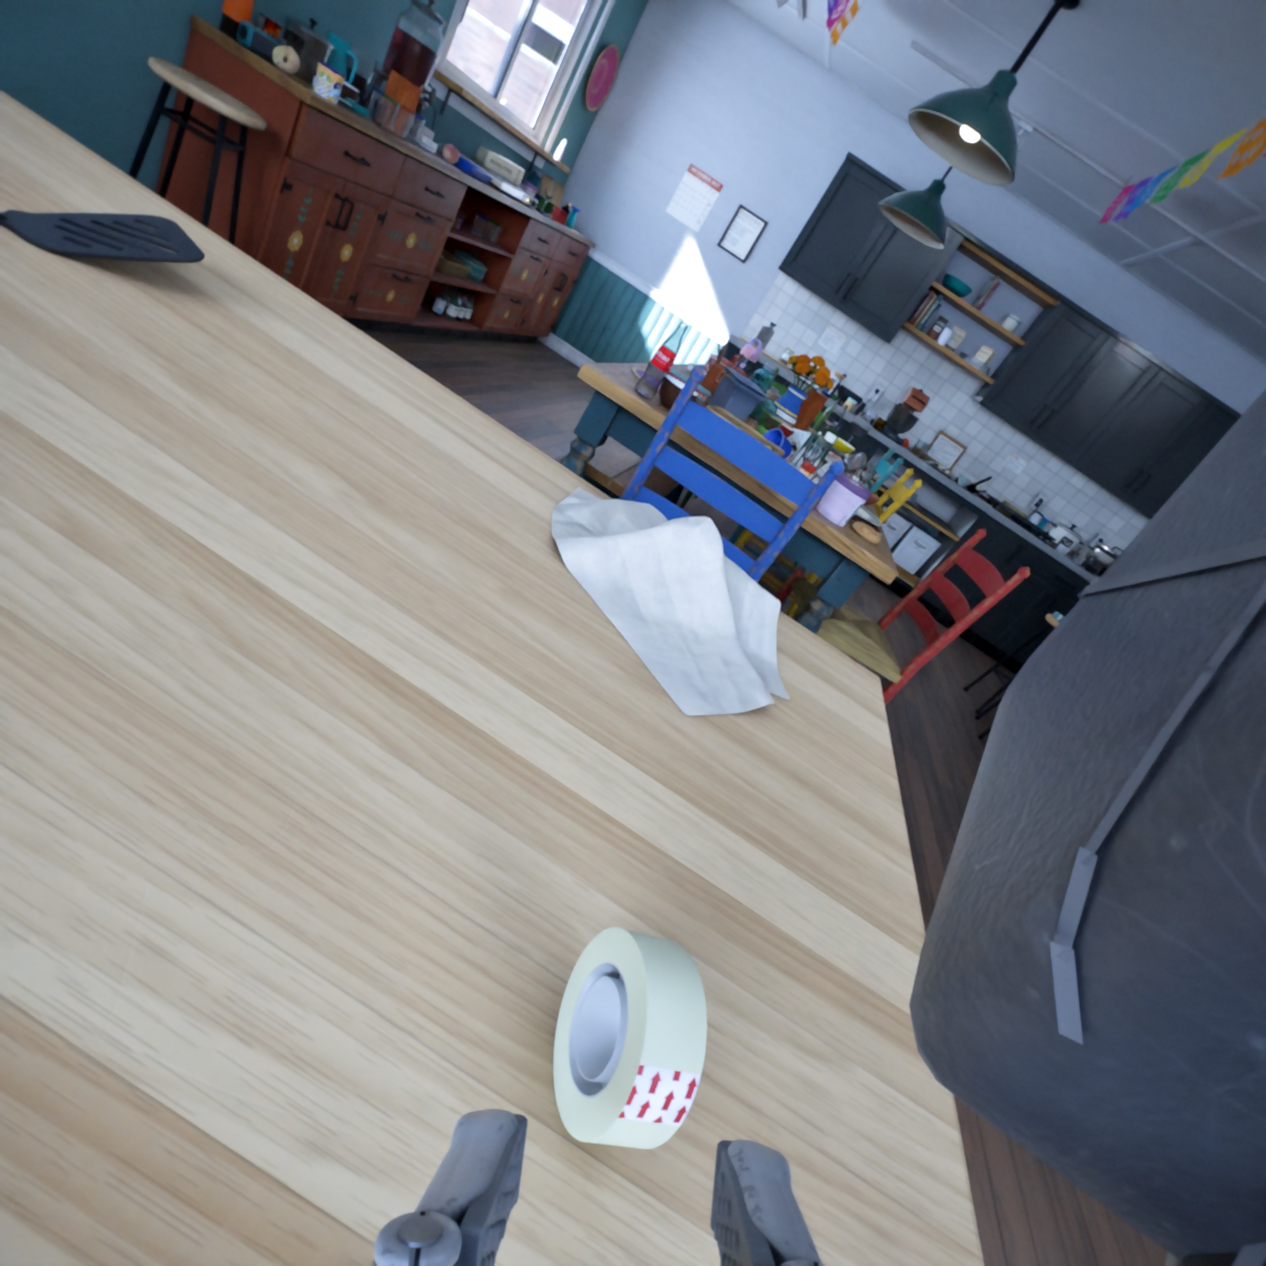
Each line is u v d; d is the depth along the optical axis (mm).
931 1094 296
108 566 286
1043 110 3684
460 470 557
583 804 324
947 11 3390
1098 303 5077
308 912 218
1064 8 2821
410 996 214
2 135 606
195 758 239
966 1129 1512
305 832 239
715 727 447
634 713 409
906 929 382
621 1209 198
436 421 615
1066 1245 1409
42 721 221
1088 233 4793
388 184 3096
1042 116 3746
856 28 4128
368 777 271
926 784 2882
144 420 381
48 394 354
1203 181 3379
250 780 243
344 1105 183
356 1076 190
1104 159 3760
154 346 452
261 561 339
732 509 1756
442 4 3421
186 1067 172
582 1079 209
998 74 1934
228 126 2570
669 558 538
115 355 418
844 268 5089
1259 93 2626
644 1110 184
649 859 318
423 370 3696
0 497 284
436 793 283
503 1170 122
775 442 2257
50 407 347
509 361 4883
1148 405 4954
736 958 298
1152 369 4869
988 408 5187
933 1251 239
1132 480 5133
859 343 5514
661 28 5103
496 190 3907
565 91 4864
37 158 607
